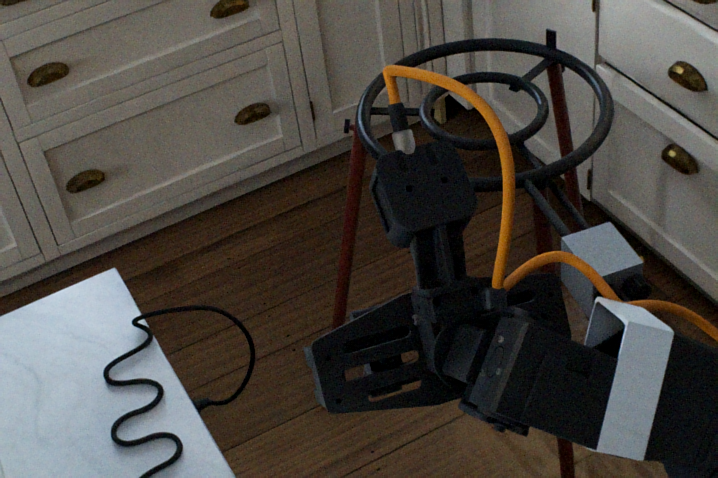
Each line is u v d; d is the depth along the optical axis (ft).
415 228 1.813
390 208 1.823
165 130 8.264
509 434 7.039
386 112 5.582
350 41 8.661
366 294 8.177
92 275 8.679
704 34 6.191
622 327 1.755
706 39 6.182
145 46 7.772
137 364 3.754
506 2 8.085
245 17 8.054
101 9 7.403
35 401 3.669
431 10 8.851
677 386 1.635
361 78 8.930
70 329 3.922
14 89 7.408
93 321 3.942
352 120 9.098
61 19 7.294
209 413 7.451
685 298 7.780
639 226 7.695
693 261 7.248
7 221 7.973
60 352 3.838
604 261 4.466
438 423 7.174
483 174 9.115
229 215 9.068
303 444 7.161
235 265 8.585
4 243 8.099
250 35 8.131
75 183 8.015
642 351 1.620
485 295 1.758
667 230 7.439
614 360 1.610
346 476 6.927
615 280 4.448
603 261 4.467
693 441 1.642
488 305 1.753
